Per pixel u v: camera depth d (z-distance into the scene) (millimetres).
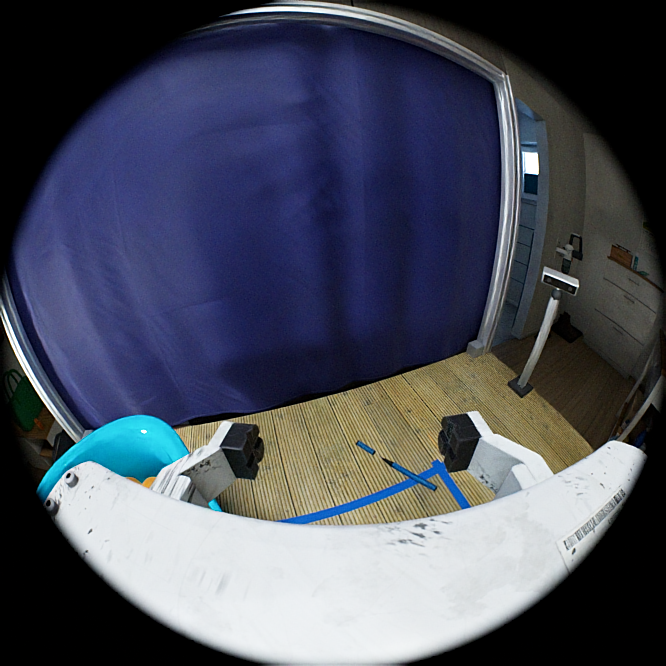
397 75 247
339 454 420
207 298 363
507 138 329
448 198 404
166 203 268
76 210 194
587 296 1697
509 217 427
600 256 1379
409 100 283
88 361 324
